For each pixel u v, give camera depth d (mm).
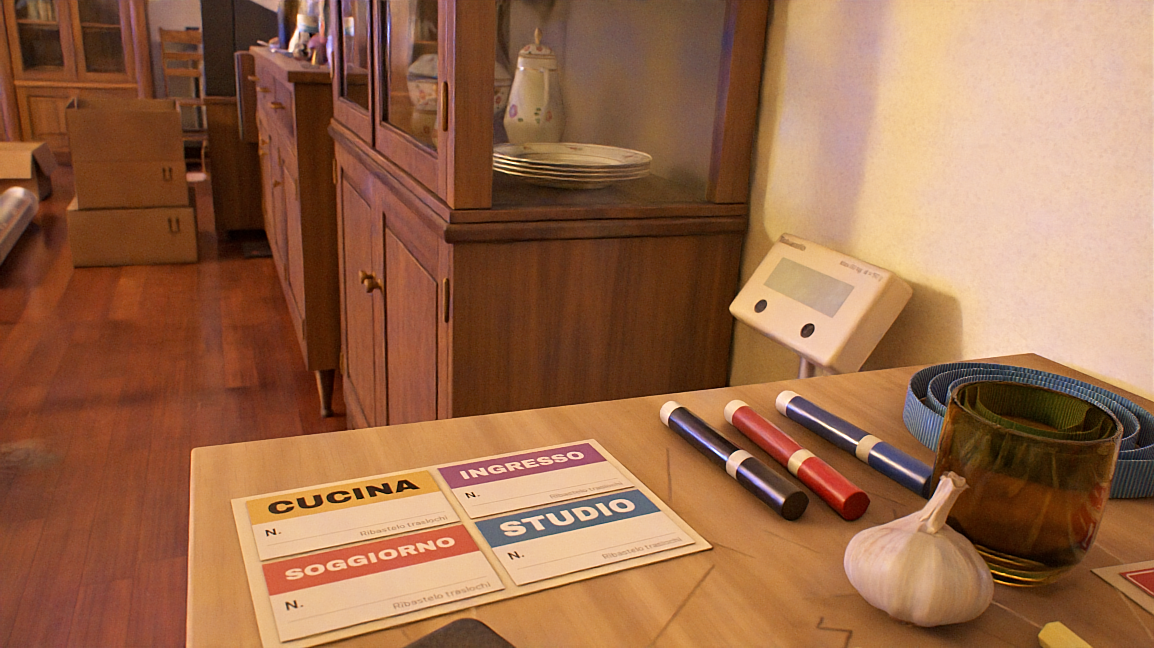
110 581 1623
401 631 376
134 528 1794
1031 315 813
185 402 2390
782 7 1126
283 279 2867
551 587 411
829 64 1050
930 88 906
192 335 2893
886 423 618
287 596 391
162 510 1864
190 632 369
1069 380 653
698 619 395
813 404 597
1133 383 726
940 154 900
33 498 1881
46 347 2719
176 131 3564
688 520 477
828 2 1043
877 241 996
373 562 420
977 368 675
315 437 547
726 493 508
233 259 3830
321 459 520
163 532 1786
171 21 6151
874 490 522
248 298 3309
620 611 398
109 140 3472
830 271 955
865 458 547
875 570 387
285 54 2689
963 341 890
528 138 1555
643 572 428
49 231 4124
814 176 1092
